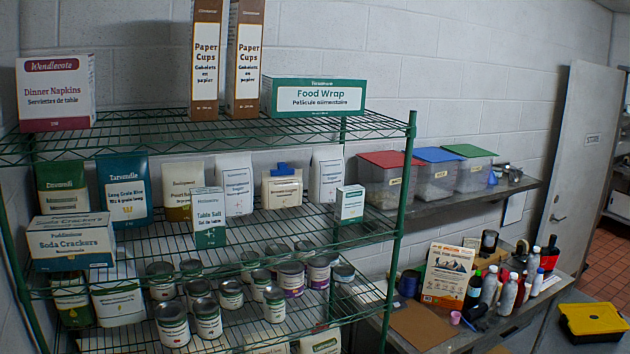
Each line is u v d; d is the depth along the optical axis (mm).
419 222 2122
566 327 2760
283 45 1464
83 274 1029
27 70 783
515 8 2114
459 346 1504
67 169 1002
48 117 842
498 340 1740
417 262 2207
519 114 2371
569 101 2368
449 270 1725
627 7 2500
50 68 815
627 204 4505
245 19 1089
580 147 2589
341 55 1608
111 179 1065
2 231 681
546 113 2549
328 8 1519
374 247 1992
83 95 879
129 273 1103
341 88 1299
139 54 1186
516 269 2134
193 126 1358
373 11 1631
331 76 1356
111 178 1065
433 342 1521
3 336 609
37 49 984
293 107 1234
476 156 1867
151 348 1190
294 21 1460
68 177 997
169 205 1201
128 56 1166
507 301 1681
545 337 2731
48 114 840
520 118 2388
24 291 730
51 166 975
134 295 1105
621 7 2561
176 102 1302
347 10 1566
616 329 2527
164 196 1193
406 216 1655
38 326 769
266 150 1542
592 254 4098
